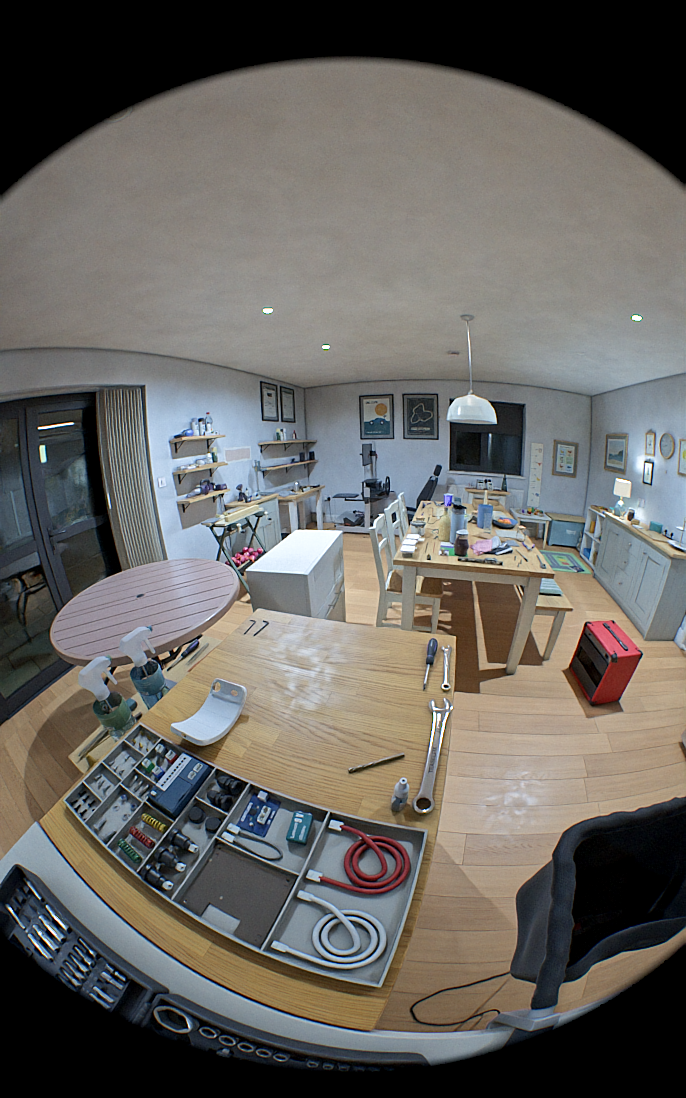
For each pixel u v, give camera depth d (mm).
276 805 341
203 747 431
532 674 1725
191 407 2550
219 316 1572
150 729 432
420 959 387
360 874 243
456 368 3304
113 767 344
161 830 262
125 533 2100
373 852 276
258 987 82
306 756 431
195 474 2786
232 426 3206
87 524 1895
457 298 1434
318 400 4720
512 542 1871
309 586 1521
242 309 1538
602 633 1430
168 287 1016
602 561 2758
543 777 1041
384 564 3583
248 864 249
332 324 2005
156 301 1119
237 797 348
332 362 3196
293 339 2297
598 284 774
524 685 1647
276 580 1541
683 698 1113
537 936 126
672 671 1369
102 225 346
